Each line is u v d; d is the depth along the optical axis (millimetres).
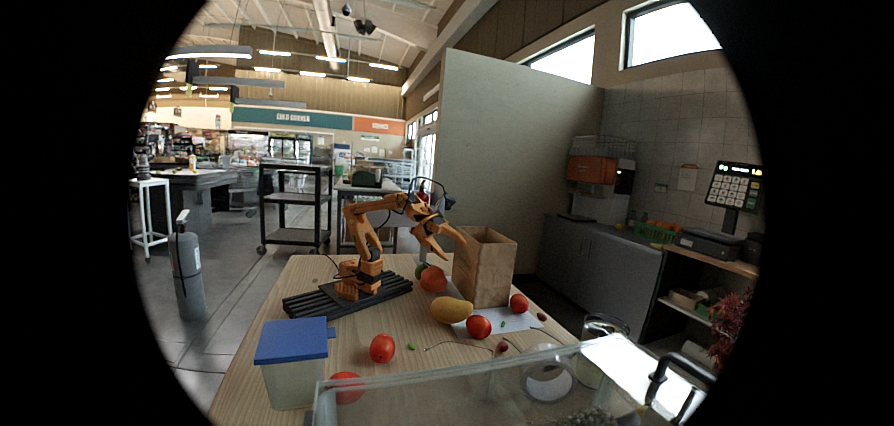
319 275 866
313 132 13637
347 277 670
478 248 728
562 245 2614
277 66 12584
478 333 607
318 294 691
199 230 3278
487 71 2410
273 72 12585
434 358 546
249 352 488
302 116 13346
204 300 1805
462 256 834
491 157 2585
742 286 1549
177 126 10256
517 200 2763
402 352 555
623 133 2610
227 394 379
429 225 571
